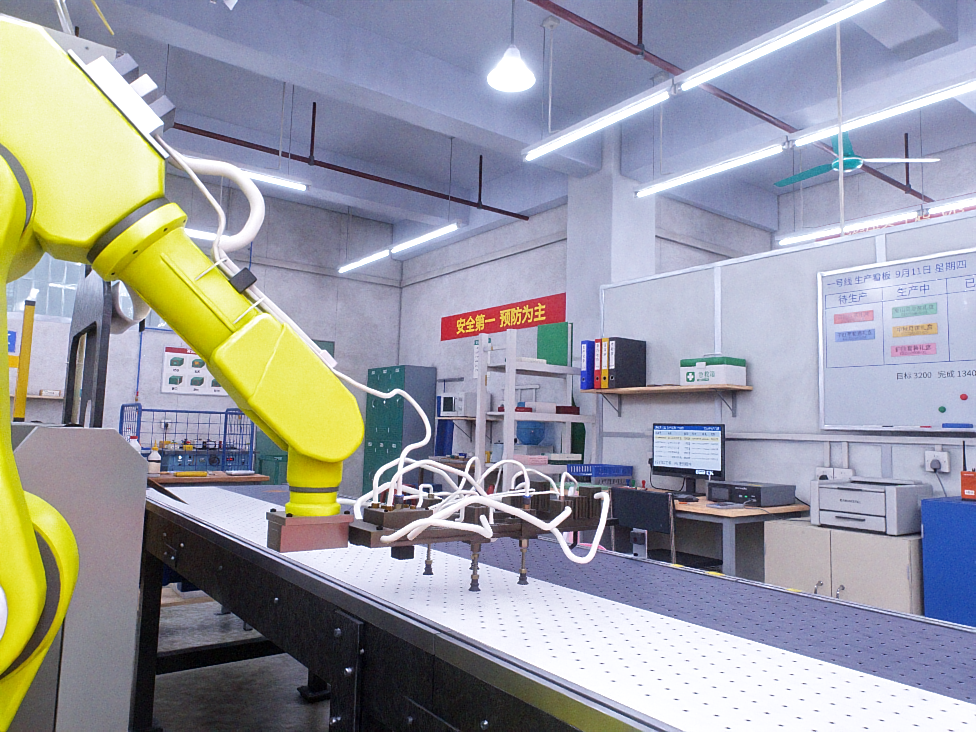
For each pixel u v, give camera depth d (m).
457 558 1.525
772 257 3.823
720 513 3.176
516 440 6.922
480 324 7.644
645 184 5.147
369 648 1.094
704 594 1.246
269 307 1.041
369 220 8.925
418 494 1.290
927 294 3.170
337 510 1.027
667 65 4.054
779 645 0.952
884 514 2.843
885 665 0.880
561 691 0.755
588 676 0.809
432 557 1.528
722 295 4.059
